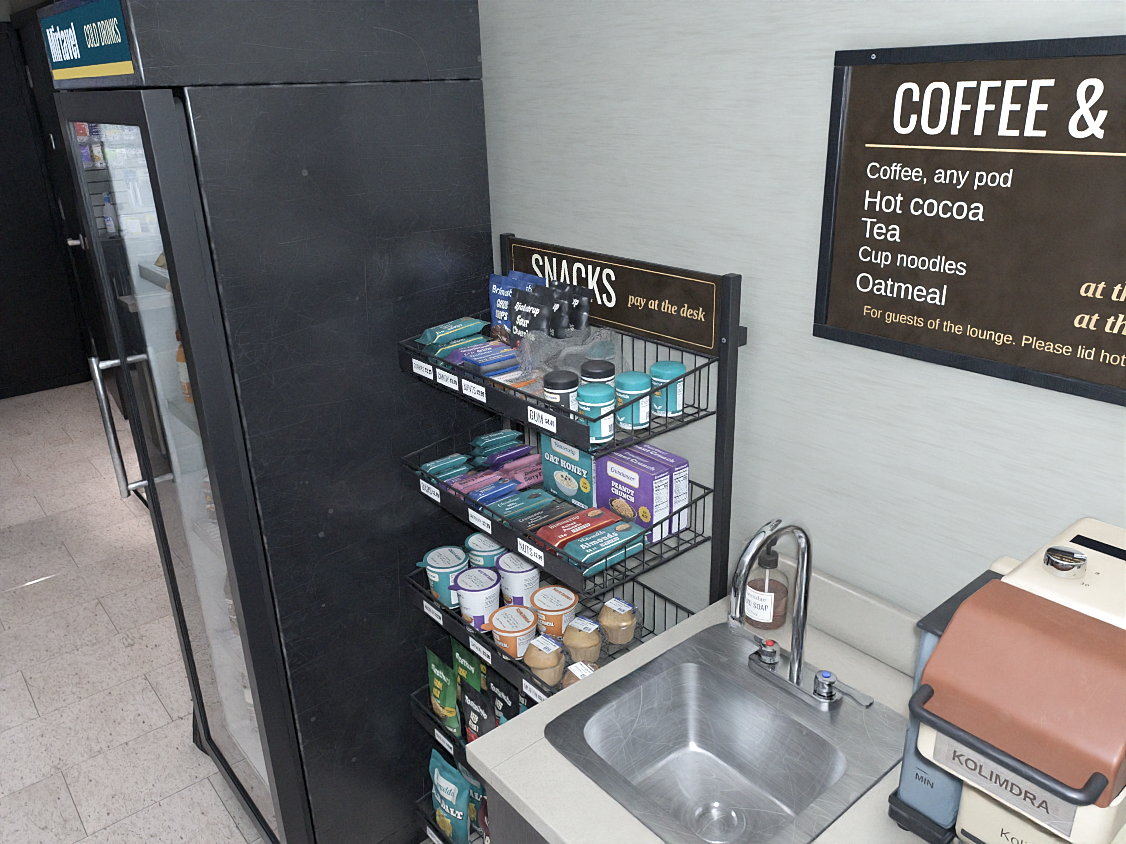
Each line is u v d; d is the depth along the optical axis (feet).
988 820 3.178
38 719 8.786
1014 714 2.495
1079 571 2.866
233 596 5.573
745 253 4.584
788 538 4.864
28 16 15.340
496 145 6.005
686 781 4.411
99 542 12.209
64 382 18.765
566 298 5.175
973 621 2.695
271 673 5.752
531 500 5.325
